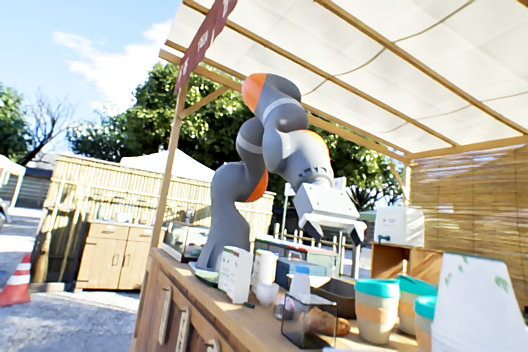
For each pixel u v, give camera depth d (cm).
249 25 171.2
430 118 231.7
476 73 170.3
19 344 233.9
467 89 188.7
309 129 1863.9
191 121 2010.2
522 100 188.6
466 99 193.5
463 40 148.6
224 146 2145.0
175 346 103.1
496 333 31.4
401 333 70.9
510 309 32.2
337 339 61.3
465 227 242.7
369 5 138.6
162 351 116.6
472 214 240.0
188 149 2106.5
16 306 305.9
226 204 121.0
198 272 105.5
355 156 1985.3
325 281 107.0
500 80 172.6
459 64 166.3
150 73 2149.8
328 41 166.6
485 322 31.8
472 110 210.0
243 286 79.3
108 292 379.3
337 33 161.1
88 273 360.3
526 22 138.8
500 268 33.3
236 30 173.8
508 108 199.9
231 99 2169.8
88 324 272.2
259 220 532.4
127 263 380.9
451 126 236.6
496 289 32.5
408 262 280.7
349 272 921.2
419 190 284.5
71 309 305.2
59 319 278.5
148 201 436.2
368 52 169.8
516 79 169.6
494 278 32.8
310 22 156.5
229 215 120.3
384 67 179.2
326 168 67.3
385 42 158.8
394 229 246.8
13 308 298.6
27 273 322.3
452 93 195.1
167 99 2020.8
